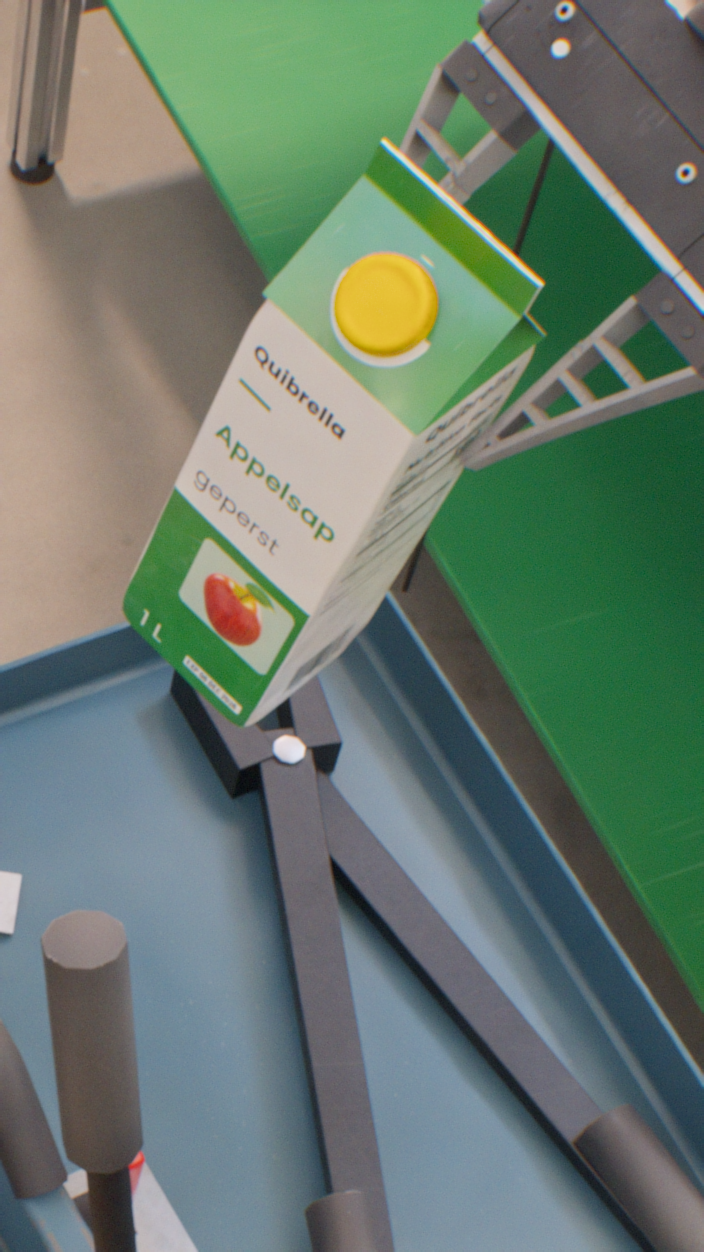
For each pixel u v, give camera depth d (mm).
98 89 2438
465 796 1187
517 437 911
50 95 2304
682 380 883
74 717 1194
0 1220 1058
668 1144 1114
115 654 1191
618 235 2081
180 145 2412
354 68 2147
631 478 1967
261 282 2341
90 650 1179
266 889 1159
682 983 2036
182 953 1141
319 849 1142
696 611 1914
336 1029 1101
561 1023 1137
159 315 2316
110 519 2208
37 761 1182
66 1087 845
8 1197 1033
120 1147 860
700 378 885
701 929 1789
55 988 816
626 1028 1130
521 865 1165
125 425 2256
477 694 2150
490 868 1171
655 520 1950
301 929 1123
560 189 2100
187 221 2369
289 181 2084
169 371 2287
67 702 1198
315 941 1120
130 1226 894
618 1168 1081
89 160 2396
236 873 1162
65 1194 1020
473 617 1902
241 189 2077
